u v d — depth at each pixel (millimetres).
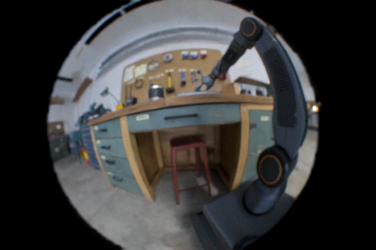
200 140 589
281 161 65
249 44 101
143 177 513
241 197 165
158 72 923
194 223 216
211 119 405
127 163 480
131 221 231
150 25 627
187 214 390
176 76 918
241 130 401
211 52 828
